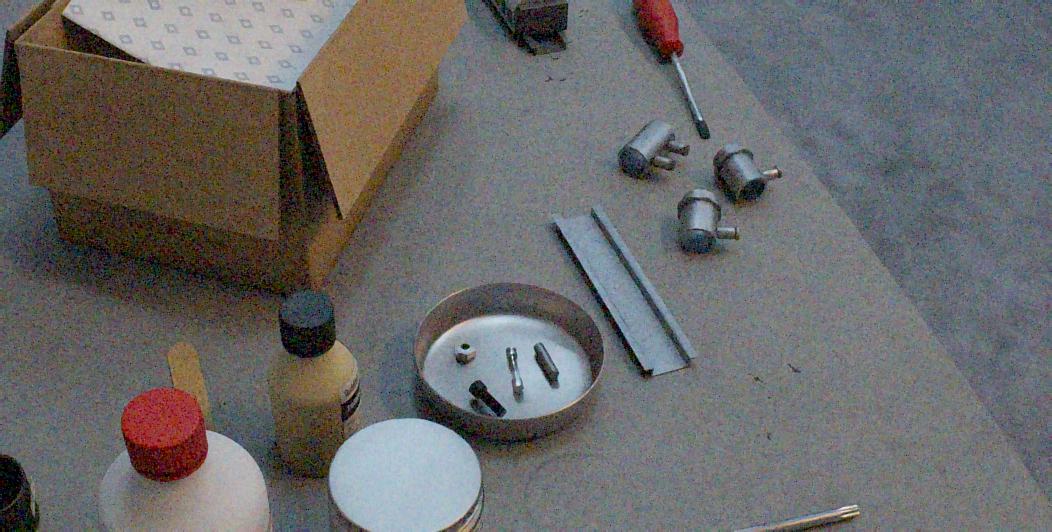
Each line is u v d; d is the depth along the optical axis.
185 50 0.770
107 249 0.790
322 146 0.677
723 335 0.721
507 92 0.936
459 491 0.540
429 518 0.528
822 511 0.604
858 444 0.648
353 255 0.787
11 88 0.747
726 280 0.760
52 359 0.713
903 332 0.717
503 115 0.911
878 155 2.238
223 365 0.709
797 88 2.425
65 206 0.778
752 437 0.656
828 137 2.287
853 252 0.779
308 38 0.817
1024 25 2.639
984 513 0.602
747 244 0.788
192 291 0.761
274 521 0.618
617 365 0.704
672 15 0.979
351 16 0.709
